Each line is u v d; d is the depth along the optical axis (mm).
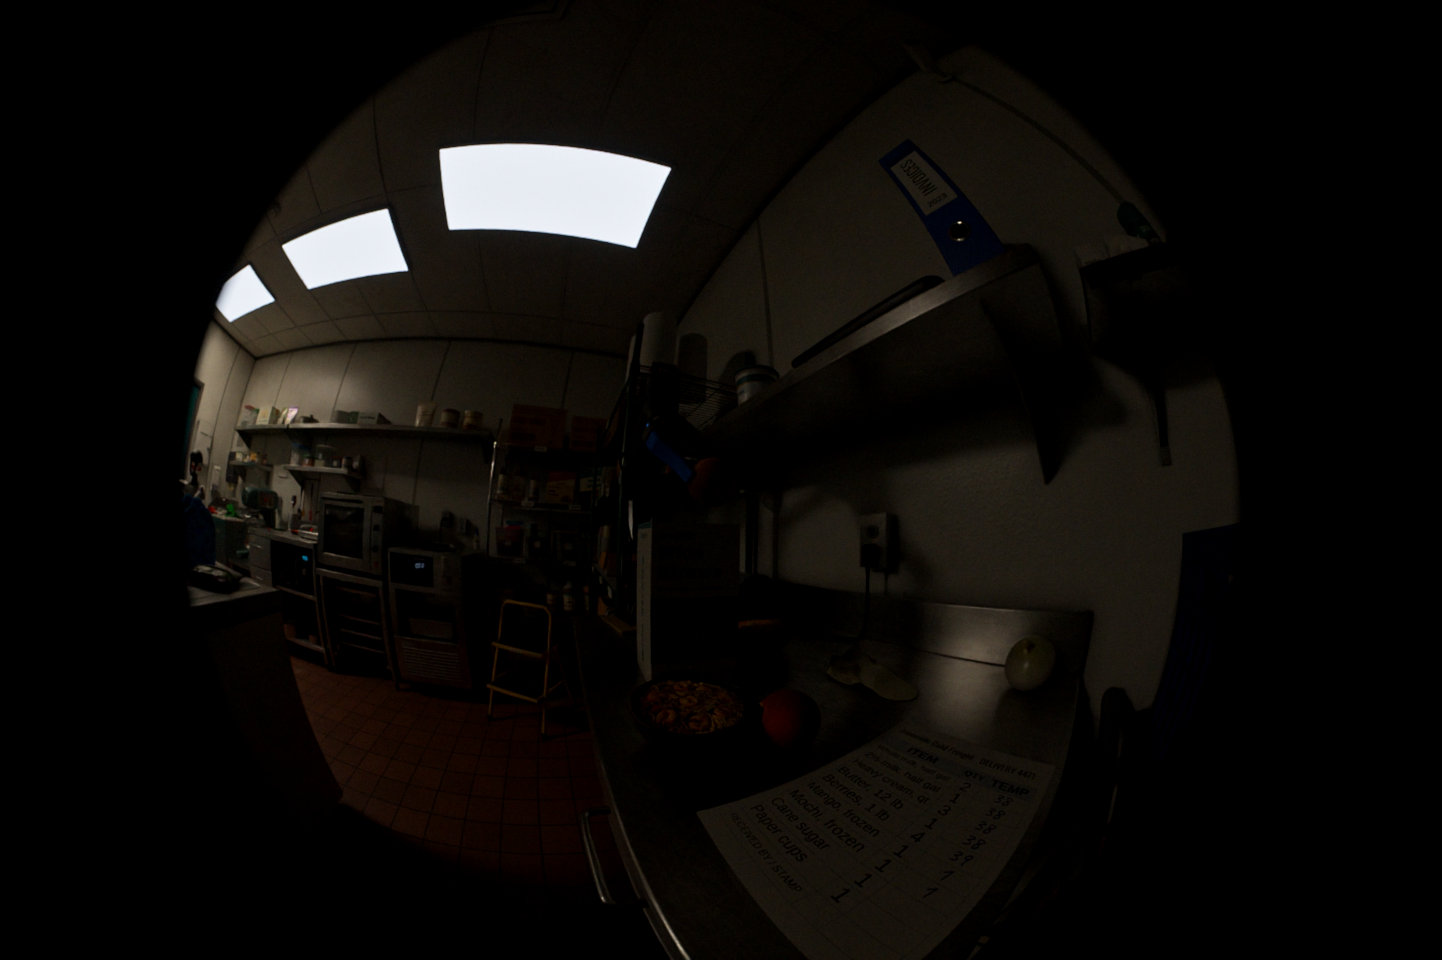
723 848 126
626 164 826
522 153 613
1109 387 181
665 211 1163
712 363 1535
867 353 361
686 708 262
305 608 878
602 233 1249
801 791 185
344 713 564
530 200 909
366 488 1514
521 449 1811
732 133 695
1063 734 112
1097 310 127
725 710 265
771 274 1069
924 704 291
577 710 1545
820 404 542
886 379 421
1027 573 331
